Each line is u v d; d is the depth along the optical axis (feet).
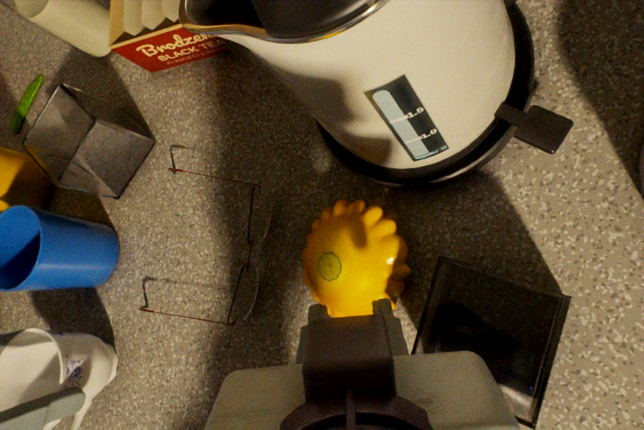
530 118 1.052
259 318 1.410
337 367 0.516
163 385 1.516
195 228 1.566
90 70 1.913
